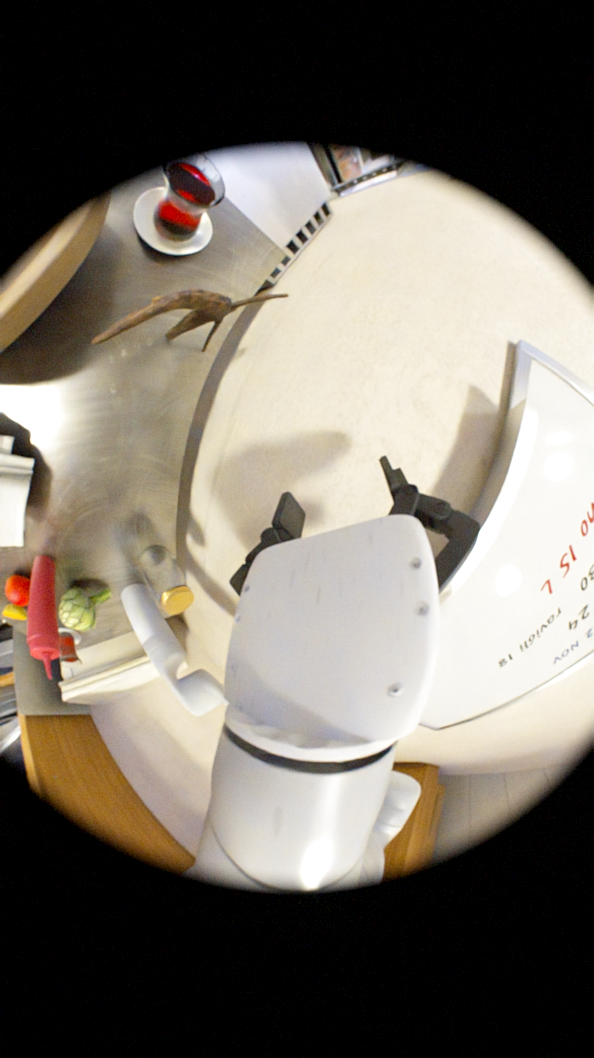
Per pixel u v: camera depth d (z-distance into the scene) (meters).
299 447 0.264
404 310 0.102
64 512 0.122
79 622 0.124
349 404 0.208
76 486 0.133
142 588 0.328
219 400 0.354
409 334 0.122
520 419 0.051
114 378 0.105
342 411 0.216
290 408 0.259
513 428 0.066
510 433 0.073
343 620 0.056
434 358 0.119
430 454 0.166
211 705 0.189
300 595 0.074
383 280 0.081
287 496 0.161
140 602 0.291
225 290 0.103
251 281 0.106
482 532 0.102
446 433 0.147
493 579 0.120
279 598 0.079
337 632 0.054
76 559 0.161
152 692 0.450
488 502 0.105
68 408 0.067
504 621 0.098
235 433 0.337
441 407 0.141
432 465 0.167
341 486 0.240
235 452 0.345
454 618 0.155
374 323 0.142
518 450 0.062
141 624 0.253
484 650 0.112
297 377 0.239
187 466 0.478
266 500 0.318
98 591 0.223
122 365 0.101
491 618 0.115
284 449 0.279
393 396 0.173
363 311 0.139
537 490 0.067
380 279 0.082
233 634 0.079
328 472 0.246
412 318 0.104
